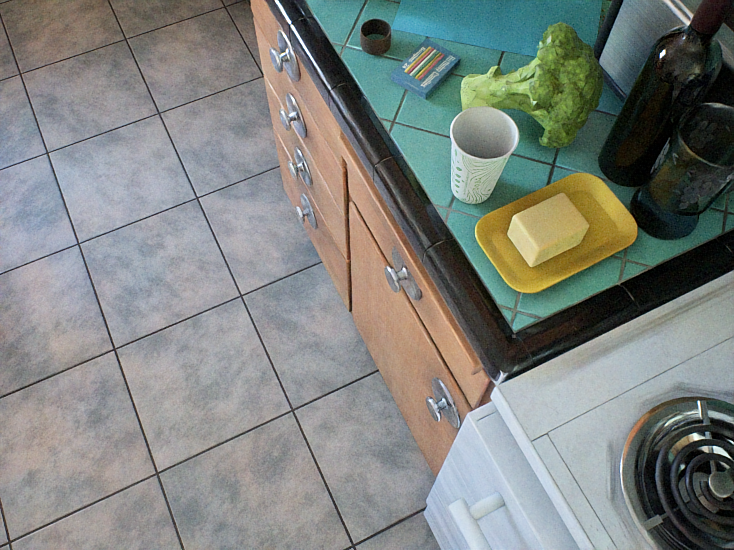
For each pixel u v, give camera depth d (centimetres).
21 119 210.8
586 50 84.6
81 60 221.9
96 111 212.3
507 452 79.0
